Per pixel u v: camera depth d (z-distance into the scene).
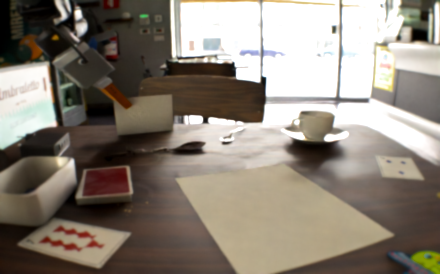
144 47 3.885
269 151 0.496
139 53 3.915
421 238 0.240
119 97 0.554
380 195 0.332
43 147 0.458
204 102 1.096
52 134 0.519
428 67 1.937
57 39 0.458
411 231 0.254
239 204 0.331
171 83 1.129
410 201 0.311
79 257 0.236
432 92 1.980
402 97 2.397
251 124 0.664
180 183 0.386
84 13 3.694
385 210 0.298
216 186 0.376
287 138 0.562
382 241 0.245
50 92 2.721
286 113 3.677
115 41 3.710
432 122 2.002
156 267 0.228
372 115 3.537
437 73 1.844
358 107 4.009
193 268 0.227
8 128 1.906
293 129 0.528
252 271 0.221
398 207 0.301
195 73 2.102
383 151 0.478
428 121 2.032
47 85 2.471
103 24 3.758
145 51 3.905
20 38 2.517
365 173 0.397
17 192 0.330
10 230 0.269
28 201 0.261
